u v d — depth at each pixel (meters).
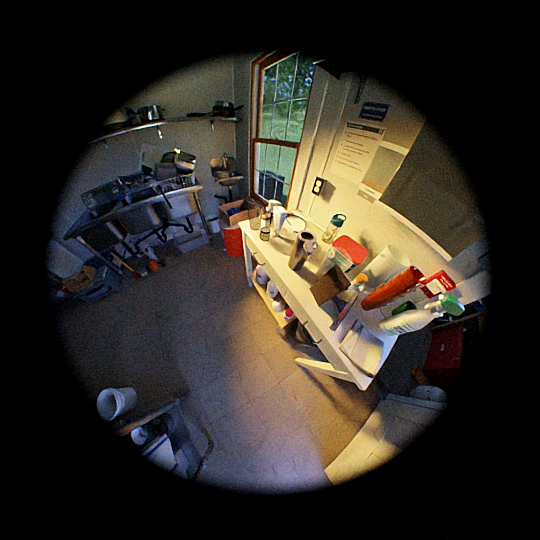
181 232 1.845
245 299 1.348
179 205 1.067
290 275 0.547
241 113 0.895
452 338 0.819
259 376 0.927
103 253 1.109
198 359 0.947
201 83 0.607
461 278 0.258
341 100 0.324
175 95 0.597
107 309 1.018
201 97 0.715
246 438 0.619
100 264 1.019
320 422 0.710
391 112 0.229
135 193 0.994
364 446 0.480
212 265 1.574
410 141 0.242
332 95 0.335
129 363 0.784
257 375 0.931
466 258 0.230
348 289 0.530
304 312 0.470
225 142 1.219
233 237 1.343
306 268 0.579
